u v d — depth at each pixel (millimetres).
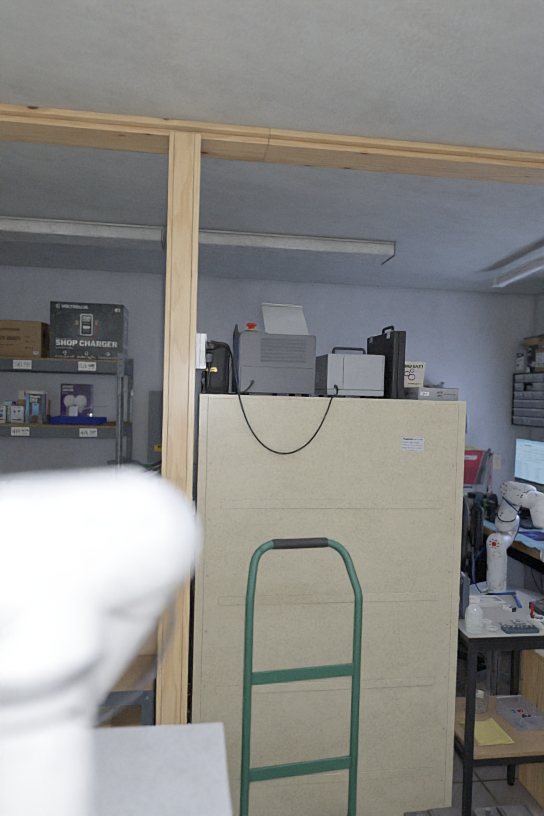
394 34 1333
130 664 2001
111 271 4082
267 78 1534
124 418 4125
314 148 1870
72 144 1892
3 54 1457
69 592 403
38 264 3919
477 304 4466
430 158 1924
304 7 1249
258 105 1678
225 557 1909
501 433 4526
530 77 1494
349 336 4334
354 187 2313
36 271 4012
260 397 1909
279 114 1729
